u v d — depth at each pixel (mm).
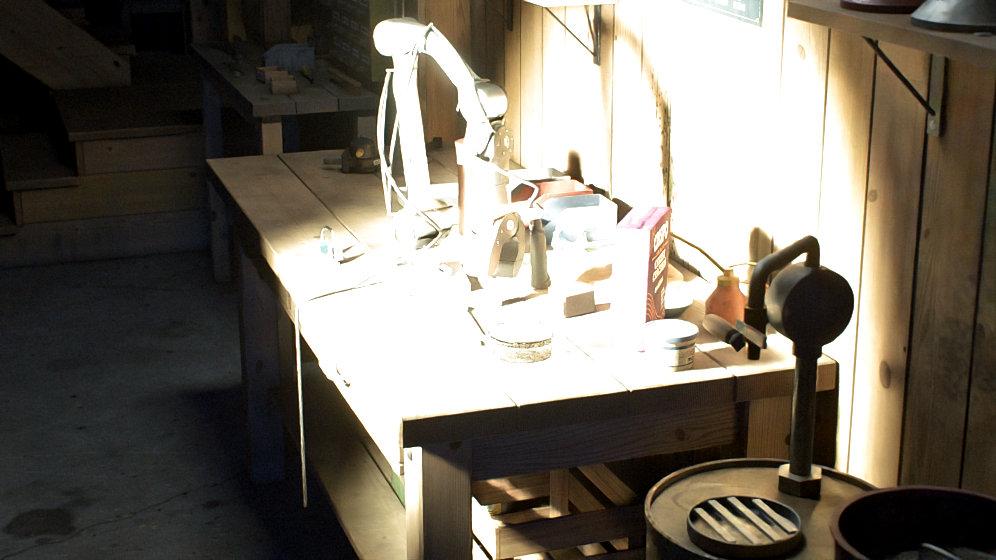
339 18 4942
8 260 6063
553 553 3134
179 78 7166
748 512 2137
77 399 4731
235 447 4372
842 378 2540
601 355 2571
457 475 2459
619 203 3356
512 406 2365
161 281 5897
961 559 1846
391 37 2816
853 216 2457
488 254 2758
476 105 2740
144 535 3849
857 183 2436
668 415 2581
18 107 7487
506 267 2819
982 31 1864
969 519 1881
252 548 3779
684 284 2944
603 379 2464
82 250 6147
